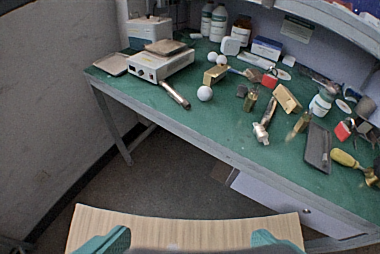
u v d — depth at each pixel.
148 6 0.647
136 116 1.234
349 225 0.267
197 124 0.387
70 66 0.593
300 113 0.449
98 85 0.540
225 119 0.405
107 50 0.737
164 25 0.569
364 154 0.349
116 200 0.956
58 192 0.774
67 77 0.605
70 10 0.448
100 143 0.999
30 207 0.580
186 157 1.233
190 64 0.593
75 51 0.579
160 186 1.061
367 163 0.326
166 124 0.428
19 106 0.430
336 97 0.557
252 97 0.389
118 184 1.035
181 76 0.529
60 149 0.715
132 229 0.298
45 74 0.495
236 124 0.396
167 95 0.455
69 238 0.252
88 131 0.866
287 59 0.690
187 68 0.569
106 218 0.305
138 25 0.557
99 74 0.528
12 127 0.422
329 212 0.280
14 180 0.470
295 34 0.664
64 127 0.698
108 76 0.518
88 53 0.647
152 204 0.970
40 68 0.462
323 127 0.398
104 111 0.728
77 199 0.908
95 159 1.008
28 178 0.552
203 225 0.319
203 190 1.064
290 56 0.731
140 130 1.346
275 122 0.411
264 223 0.322
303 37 0.648
